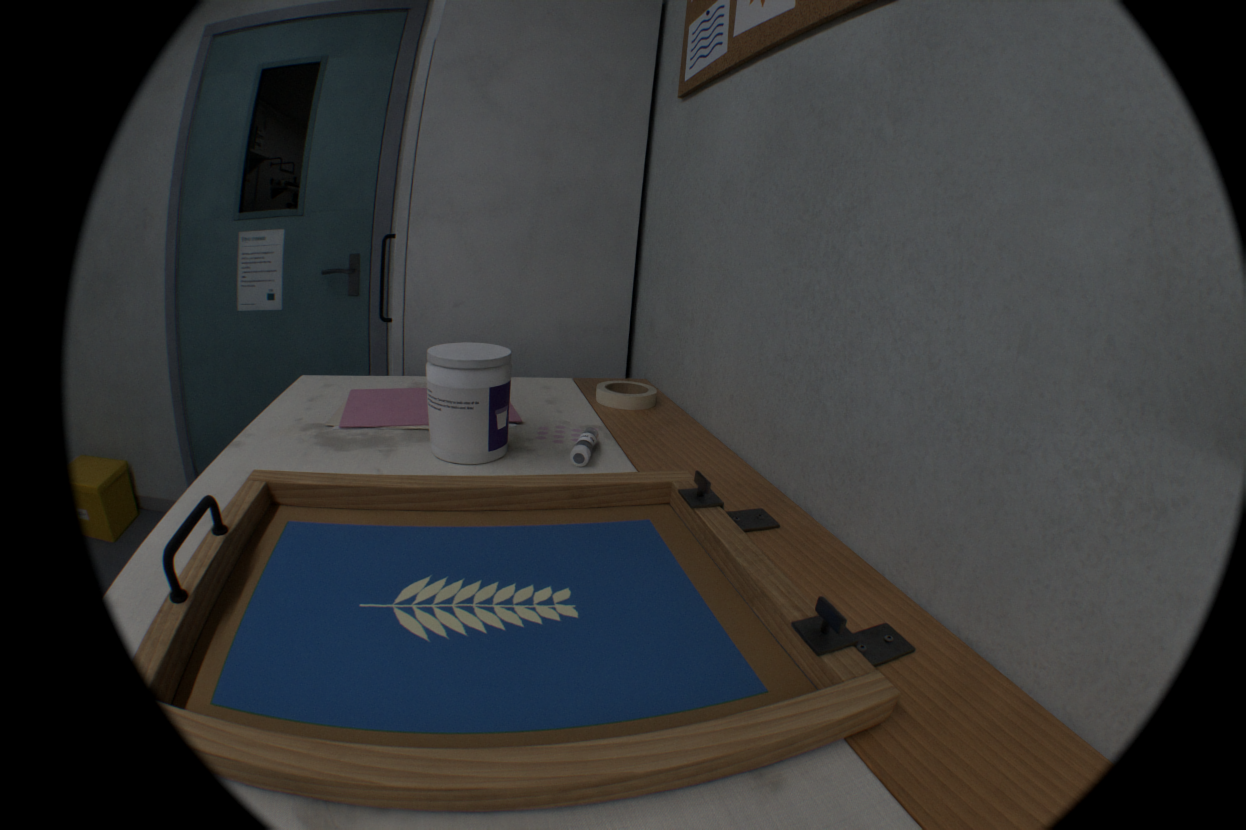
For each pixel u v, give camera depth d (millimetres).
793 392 681
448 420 654
